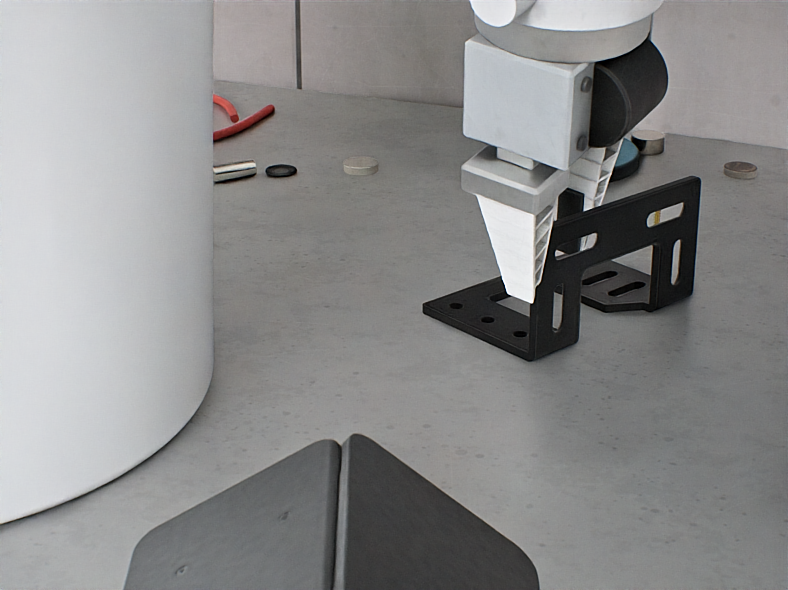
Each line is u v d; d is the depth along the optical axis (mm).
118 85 501
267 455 575
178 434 590
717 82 940
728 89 939
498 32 563
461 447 580
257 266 746
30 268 496
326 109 990
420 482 489
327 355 654
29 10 464
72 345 518
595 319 688
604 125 575
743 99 938
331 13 1027
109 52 493
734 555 509
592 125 578
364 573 416
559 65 556
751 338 668
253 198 835
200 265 583
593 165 634
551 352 651
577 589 493
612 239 655
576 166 639
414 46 1012
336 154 904
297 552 430
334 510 443
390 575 425
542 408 609
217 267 745
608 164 646
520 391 623
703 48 936
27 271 495
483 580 465
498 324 673
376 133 942
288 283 726
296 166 885
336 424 598
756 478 557
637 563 506
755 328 678
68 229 501
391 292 716
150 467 566
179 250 558
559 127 566
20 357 505
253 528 459
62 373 519
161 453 576
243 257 757
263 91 1030
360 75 1035
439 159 895
